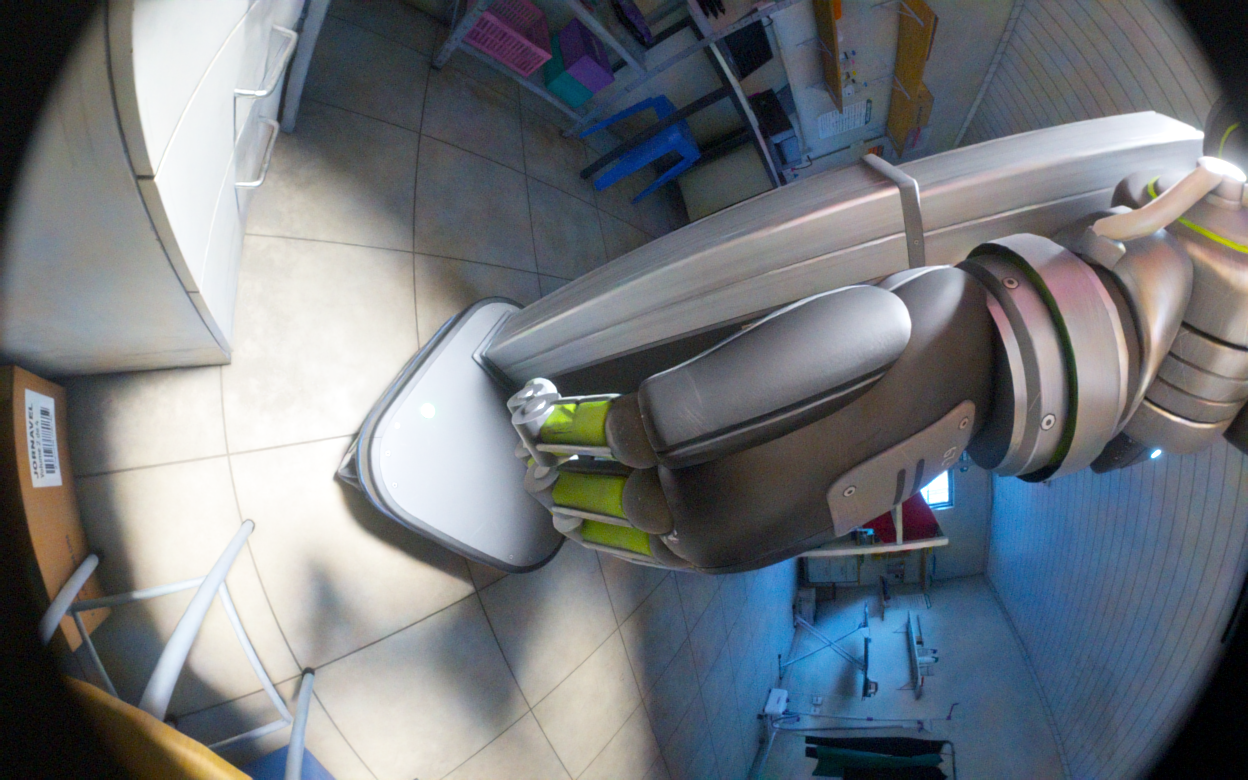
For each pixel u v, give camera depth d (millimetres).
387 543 469
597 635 817
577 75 923
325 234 459
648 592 1062
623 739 739
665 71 1242
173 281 113
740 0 844
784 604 2692
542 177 1061
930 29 657
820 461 57
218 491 248
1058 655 752
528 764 479
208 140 98
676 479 67
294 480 362
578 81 953
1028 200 135
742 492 61
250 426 316
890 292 56
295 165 392
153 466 163
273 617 256
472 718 447
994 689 1092
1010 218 153
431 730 370
